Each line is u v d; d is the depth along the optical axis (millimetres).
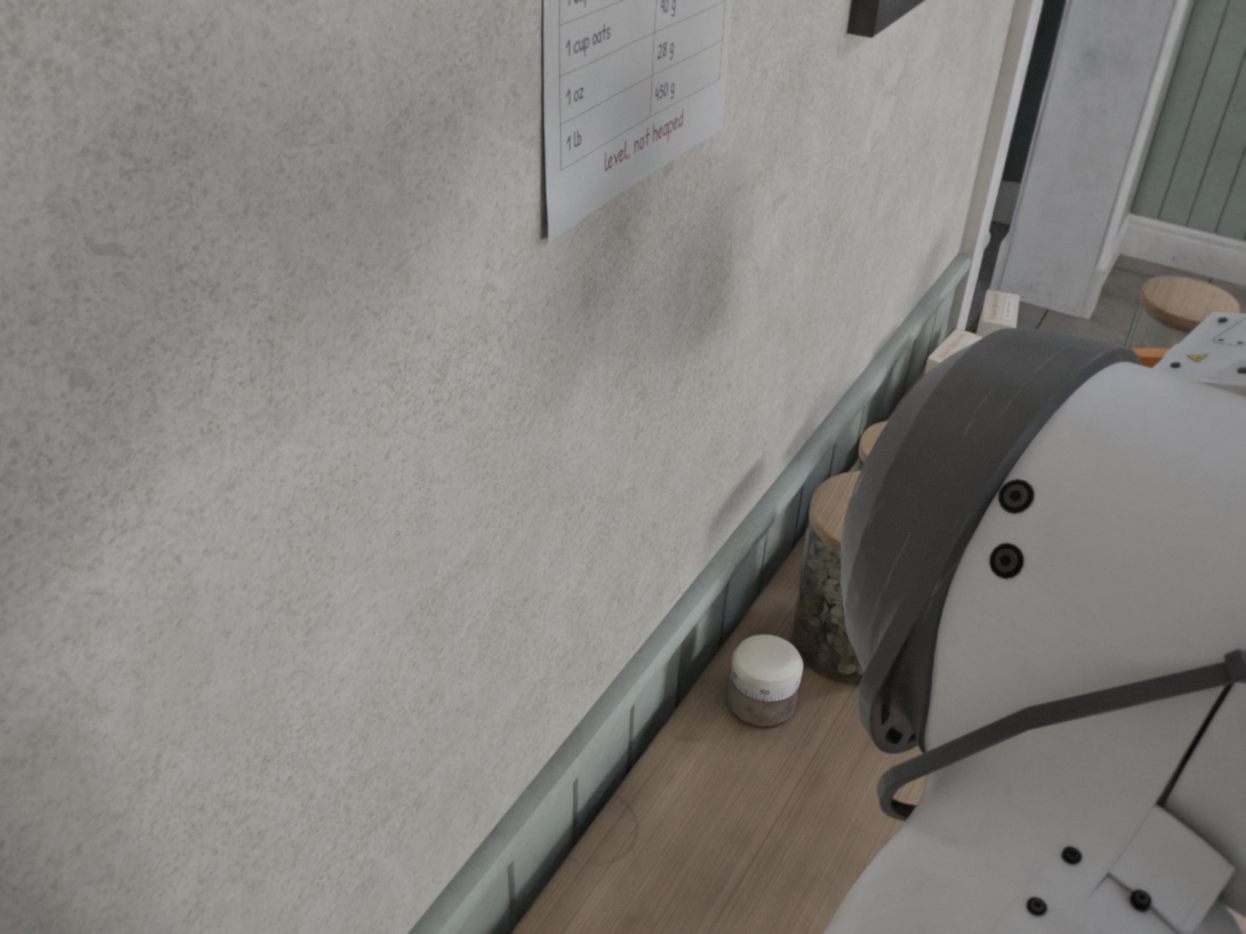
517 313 614
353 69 445
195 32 375
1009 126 1465
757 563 1175
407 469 572
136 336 396
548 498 721
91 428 392
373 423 534
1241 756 232
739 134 790
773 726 1025
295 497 502
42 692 412
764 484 1129
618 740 977
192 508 449
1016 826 255
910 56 1078
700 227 785
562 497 738
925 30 1093
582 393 713
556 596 782
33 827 430
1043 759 259
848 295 1165
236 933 576
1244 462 248
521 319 619
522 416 656
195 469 443
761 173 850
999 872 246
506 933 897
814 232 1003
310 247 457
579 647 850
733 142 786
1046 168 3324
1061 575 255
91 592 417
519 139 560
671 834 932
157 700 467
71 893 460
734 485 1045
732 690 1023
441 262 538
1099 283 3419
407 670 639
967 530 269
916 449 282
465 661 697
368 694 611
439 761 711
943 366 297
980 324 1408
